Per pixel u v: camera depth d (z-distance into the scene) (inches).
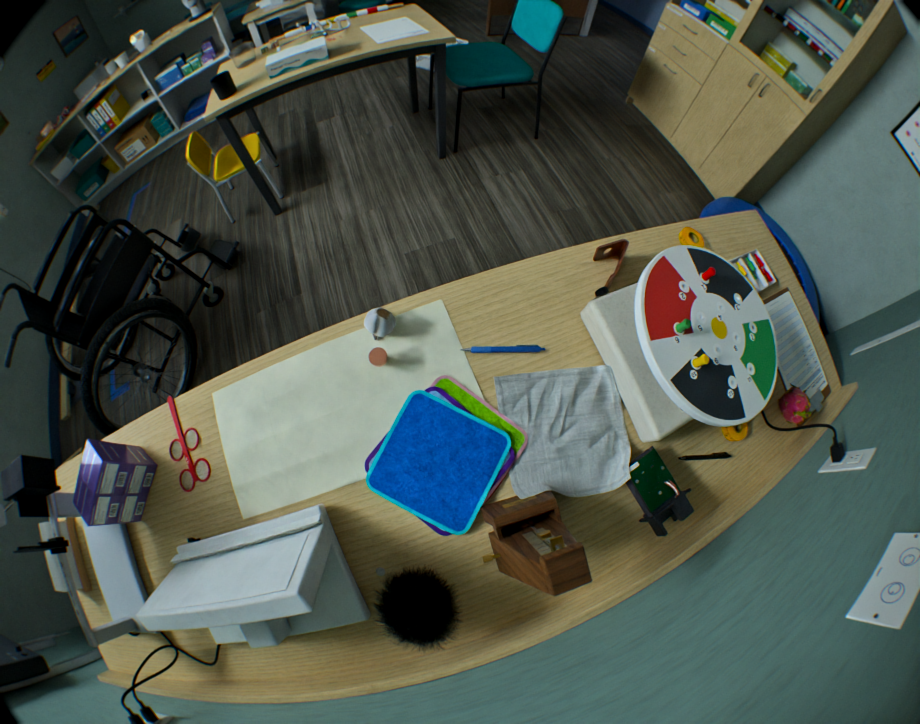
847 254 43.79
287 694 14.26
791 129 35.25
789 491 17.08
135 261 31.06
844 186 36.98
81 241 28.75
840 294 49.53
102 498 13.58
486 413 21.57
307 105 67.29
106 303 28.43
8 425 25.38
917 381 12.37
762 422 22.67
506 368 22.46
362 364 21.95
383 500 20.13
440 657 17.01
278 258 55.79
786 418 21.38
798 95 28.92
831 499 12.59
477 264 57.12
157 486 18.83
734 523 18.45
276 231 57.17
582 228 60.39
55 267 45.66
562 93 72.18
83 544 16.16
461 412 21.27
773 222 55.61
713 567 15.32
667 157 68.68
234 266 55.10
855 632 4.38
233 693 13.83
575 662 13.30
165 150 64.17
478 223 59.18
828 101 24.79
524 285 23.93
